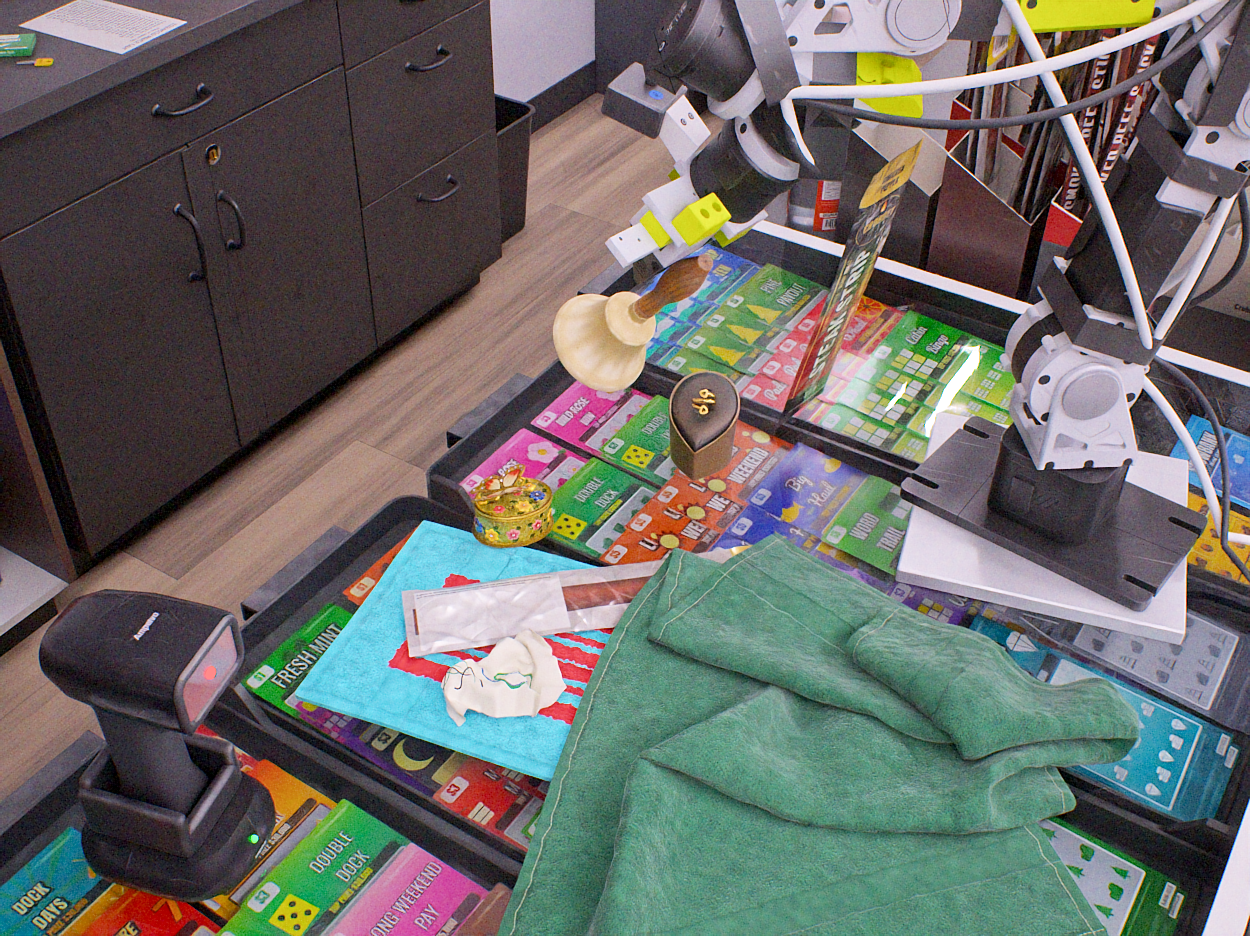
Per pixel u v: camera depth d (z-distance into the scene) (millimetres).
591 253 3385
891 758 932
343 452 2782
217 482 2705
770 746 930
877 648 976
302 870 918
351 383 2961
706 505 1203
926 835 896
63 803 965
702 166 923
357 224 2701
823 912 852
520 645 994
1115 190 958
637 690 982
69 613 778
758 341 1399
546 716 967
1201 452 1281
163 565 2524
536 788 976
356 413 2880
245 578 2502
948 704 924
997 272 1428
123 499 2421
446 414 2882
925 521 1114
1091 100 782
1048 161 1353
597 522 1192
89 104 2067
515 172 3323
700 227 889
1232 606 1120
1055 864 881
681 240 900
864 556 1156
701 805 903
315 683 987
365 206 2708
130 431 2377
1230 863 886
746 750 909
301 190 2530
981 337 1421
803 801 899
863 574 1141
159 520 2618
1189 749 1020
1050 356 992
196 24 2154
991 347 1404
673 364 1362
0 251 2025
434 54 2718
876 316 1438
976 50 1500
